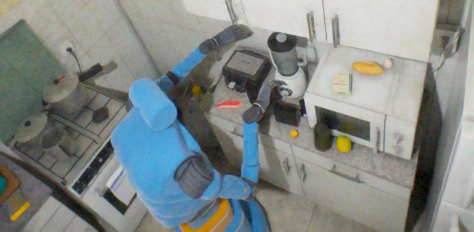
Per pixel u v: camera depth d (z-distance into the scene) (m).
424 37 1.158
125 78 2.910
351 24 1.277
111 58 2.753
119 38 2.793
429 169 2.187
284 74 1.810
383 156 1.554
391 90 1.494
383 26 1.211
